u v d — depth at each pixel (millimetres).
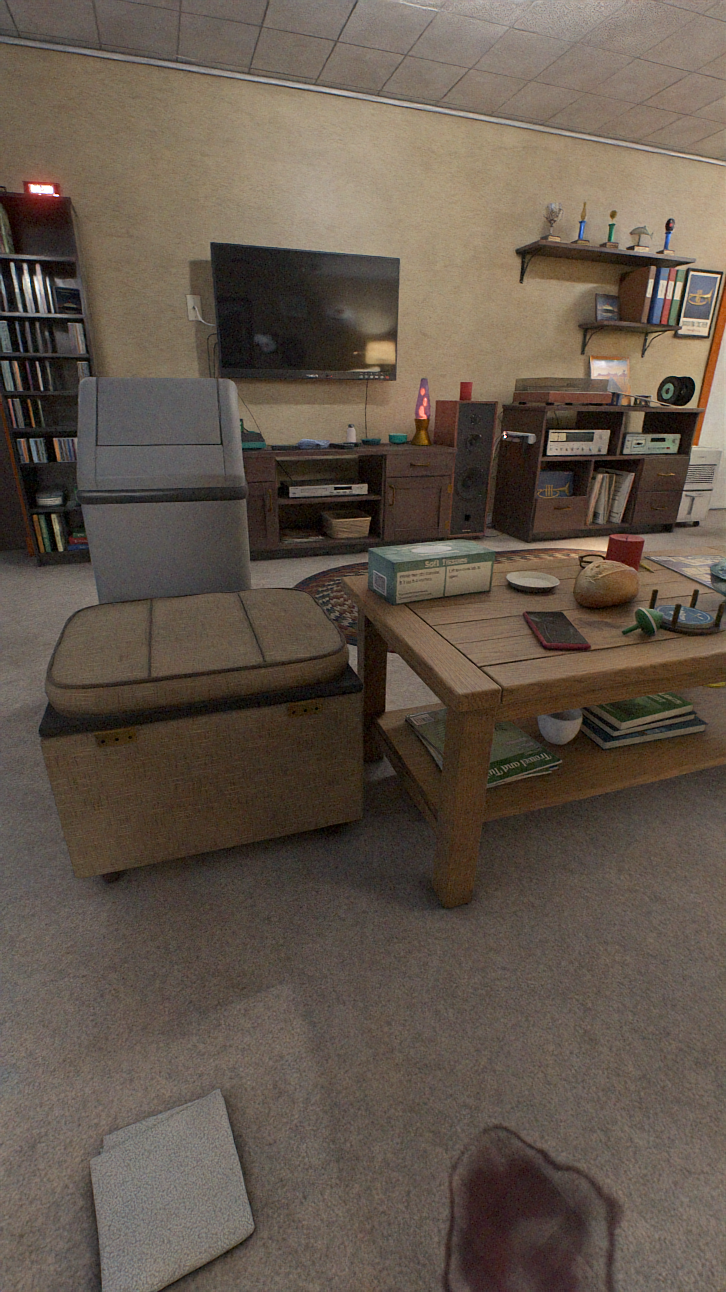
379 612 1037
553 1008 809
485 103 2793
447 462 3071
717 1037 770
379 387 3298
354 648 1969
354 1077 723
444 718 1258
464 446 3221
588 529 3590
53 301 2560
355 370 3099
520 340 3451
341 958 880
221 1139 647
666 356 3807
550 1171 633
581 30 2211
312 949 894
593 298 3492
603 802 1228
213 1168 623
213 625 1039
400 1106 693
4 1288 540
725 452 4385
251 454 2736
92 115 2454
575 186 3202
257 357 2923
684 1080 721
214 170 2666
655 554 1449
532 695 795
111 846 941
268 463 2780
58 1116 677
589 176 3204
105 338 2791
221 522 1259
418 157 2906
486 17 2147
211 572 1298
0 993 819
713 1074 727
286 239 2868
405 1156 646
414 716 1265
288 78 2589
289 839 1117
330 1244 576
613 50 2337
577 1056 748
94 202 2574
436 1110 690
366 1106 693
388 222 2981
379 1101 698
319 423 3272
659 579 1248
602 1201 609
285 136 2700
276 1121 677
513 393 3440
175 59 2441
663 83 2574
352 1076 724
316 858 1072
